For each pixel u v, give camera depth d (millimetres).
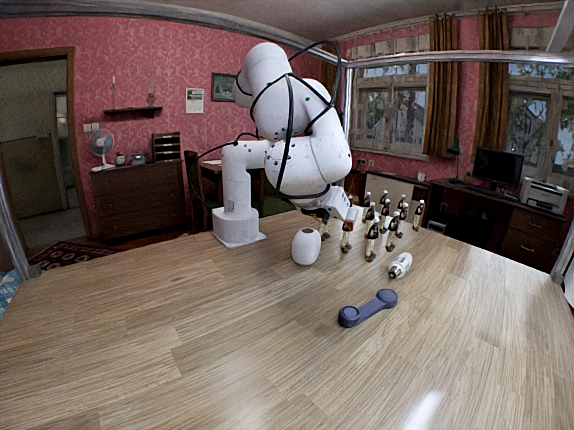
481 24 1195
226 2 1808
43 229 2073
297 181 298
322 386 245
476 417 160
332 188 378
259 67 320
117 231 1882
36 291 318
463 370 232
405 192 2235
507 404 159
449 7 1373
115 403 179
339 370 268
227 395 226
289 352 301
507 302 350
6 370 148
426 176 2272
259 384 247
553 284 370
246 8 1974
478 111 1513
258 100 320
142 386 213
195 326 335
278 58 323
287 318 370
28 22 891
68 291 348
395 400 213
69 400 158
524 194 1142
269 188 1483
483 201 1782
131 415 172
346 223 458
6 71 1532
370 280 478
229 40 2242
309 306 401
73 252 1665
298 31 2615
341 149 276
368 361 279
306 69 3045
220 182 1652
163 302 379
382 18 1958
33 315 259
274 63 317
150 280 438
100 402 173
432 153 1977
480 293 396
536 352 215
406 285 454
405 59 647
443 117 1802
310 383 250
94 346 249
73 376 190
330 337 329
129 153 2031
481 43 1270
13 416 105
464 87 1663
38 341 216
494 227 1716
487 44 1236
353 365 275
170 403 201
